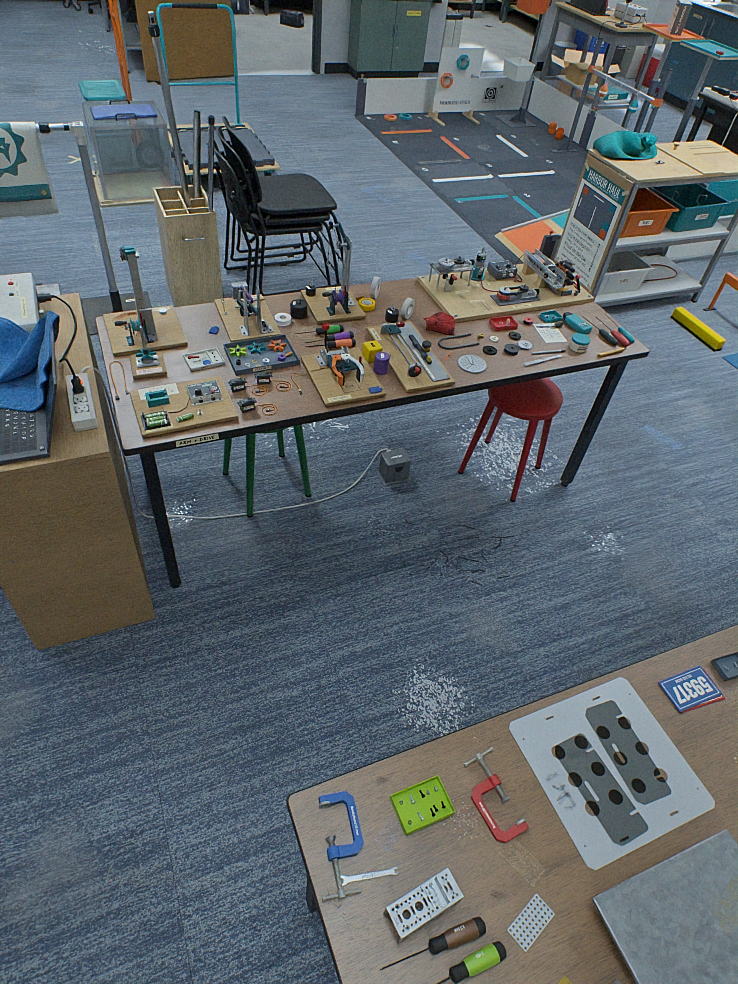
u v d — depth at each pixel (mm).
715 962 1019
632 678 1403
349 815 1151
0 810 1778
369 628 2278
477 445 2999
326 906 1062
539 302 2449
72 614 2045
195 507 2587
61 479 1653
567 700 1352
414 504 2707
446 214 4716
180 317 2195
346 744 1989
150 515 2538
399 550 2531
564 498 2811
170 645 2164
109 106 4201
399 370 2073
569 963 1039
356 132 5731
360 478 2772
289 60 7108
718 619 2442
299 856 1767
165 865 1723
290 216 3320
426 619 2325
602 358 2257
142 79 6203
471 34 8777
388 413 3100
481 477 2855
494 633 2310
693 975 1004
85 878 1687
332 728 2020
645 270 3804
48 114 5360
